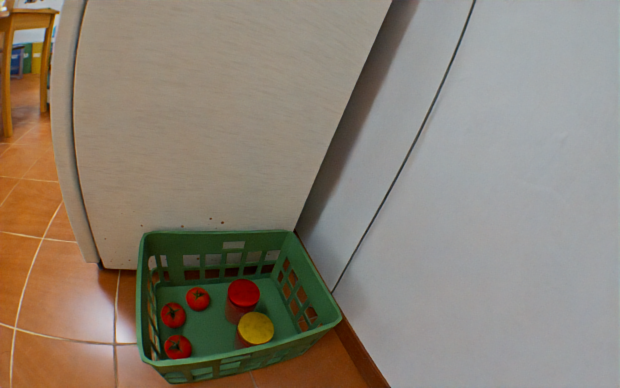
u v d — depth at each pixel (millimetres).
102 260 390
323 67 410
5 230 230
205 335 445
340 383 455
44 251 322
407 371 390
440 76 397
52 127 204
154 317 415
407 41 464
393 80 505
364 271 548
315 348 533
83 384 169
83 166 276
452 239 368
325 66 410
